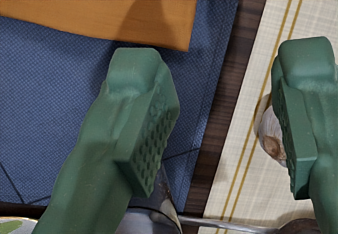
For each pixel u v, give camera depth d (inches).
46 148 13.28
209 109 13.52
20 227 13.74
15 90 12.35
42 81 12.37
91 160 4.45
